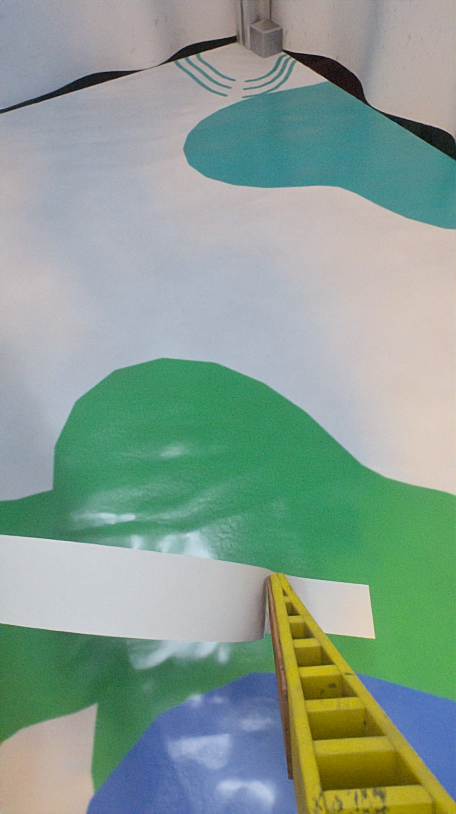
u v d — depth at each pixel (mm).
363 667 255
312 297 401
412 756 89
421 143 513
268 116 560
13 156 543
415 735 238
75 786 235
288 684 110
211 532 299
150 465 326
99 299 414
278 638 129
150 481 320
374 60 534
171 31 643
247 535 297
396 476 312
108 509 311
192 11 649
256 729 243
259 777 233
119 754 241
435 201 460
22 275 436
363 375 356
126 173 513
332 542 292
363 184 481
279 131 541
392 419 335
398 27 491
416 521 296
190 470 322
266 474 318
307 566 285
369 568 282
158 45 632
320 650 123
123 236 457
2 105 601
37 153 544
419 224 444
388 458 319
